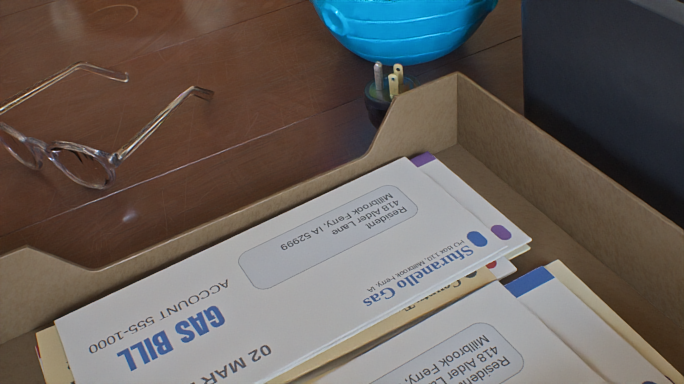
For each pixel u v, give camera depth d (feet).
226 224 1.441
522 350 1.143
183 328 1.258
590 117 1.365
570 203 1.335
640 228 1.184
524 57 1.485
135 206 1.623
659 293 1.206
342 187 1.502
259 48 2.123
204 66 2.078
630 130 1.278
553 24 1.343
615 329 1.170
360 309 1.246
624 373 1.099
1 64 2.234
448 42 1.799
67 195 1.684
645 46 1.156
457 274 1.291
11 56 2.268
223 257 1.383
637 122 1.252
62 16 2.456
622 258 1.259
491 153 1.523
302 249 1.375
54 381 1.219
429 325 1.202
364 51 1.834
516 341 1.158
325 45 2.092
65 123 1.927
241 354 1.200
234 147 1.754
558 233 1.391
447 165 1.588
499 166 1.515
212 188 1.642
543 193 1.404
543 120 1.514
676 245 1.122
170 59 2.134
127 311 1.305
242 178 1.657
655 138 1.229
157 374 1.189
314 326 1.229
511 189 1.504
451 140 1.627
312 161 1.676
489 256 1.311
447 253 1.324
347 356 1.220
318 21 2.212
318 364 1.184
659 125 1.206
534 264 1.338
